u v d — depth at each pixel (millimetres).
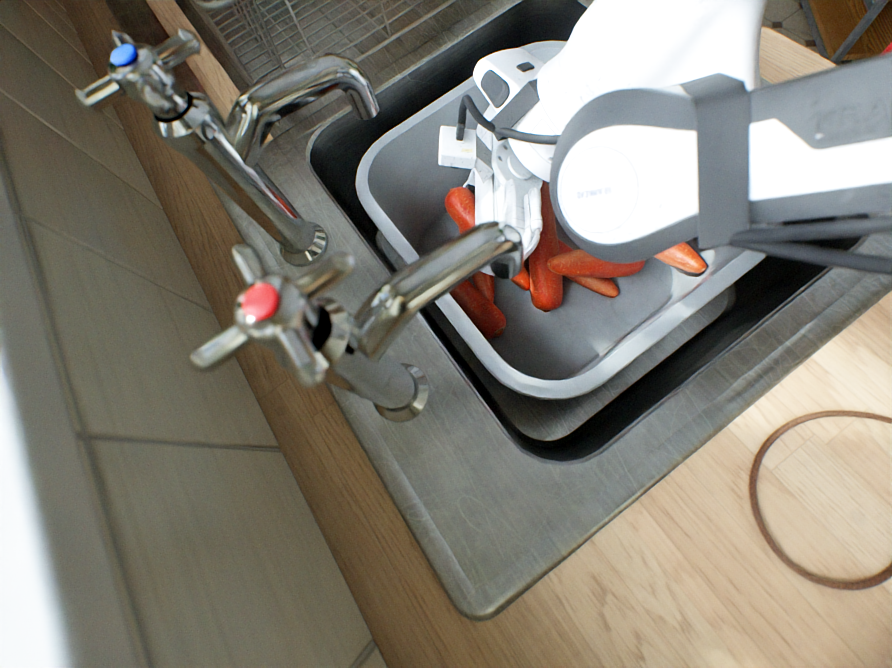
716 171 185
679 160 194
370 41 472
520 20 473
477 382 480
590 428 417
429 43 448
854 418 267
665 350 466
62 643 108
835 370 279
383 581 273
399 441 301
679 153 193
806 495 256
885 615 231
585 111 226
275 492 268
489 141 439
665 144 195
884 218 159
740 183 183
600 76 274
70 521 127
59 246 233
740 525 256
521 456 286
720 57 244
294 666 189
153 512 175
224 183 270
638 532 262
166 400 230
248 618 184
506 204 381
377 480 296
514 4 454
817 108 160
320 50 479
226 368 317
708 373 288
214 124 238
